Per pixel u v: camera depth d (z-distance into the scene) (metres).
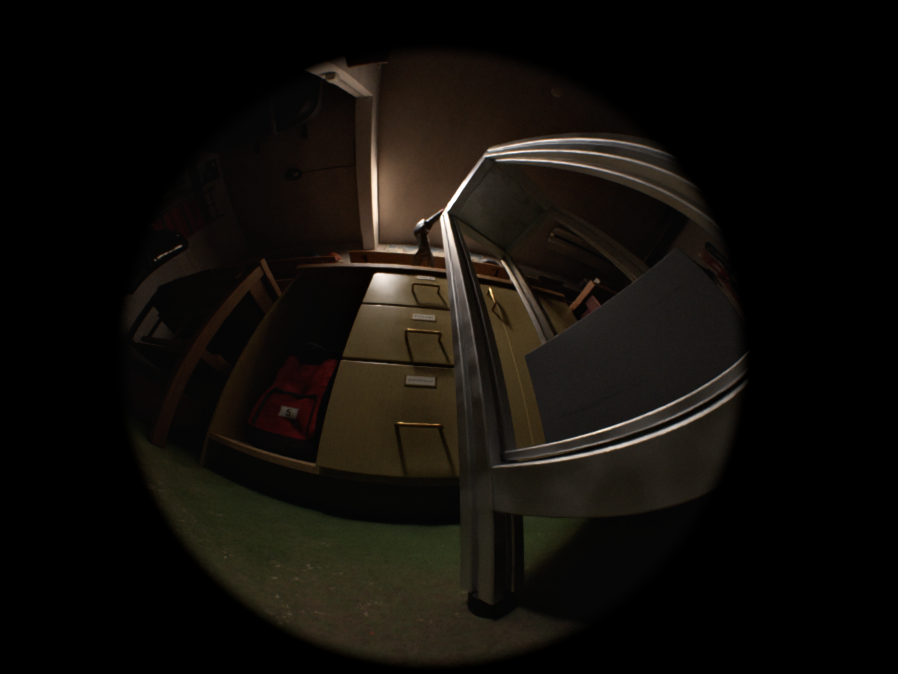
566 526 0.191
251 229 1.431
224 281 0.456
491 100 0.619
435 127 0.886
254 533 0.114
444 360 0.502
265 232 1.525
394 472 0.331
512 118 0.735
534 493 0.085
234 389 0.398
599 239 0.304
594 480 0.060
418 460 0.351
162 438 0.155
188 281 0.442
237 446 0.295
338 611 0.050
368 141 0.858
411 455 0.355
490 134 0.903
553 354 0.157
